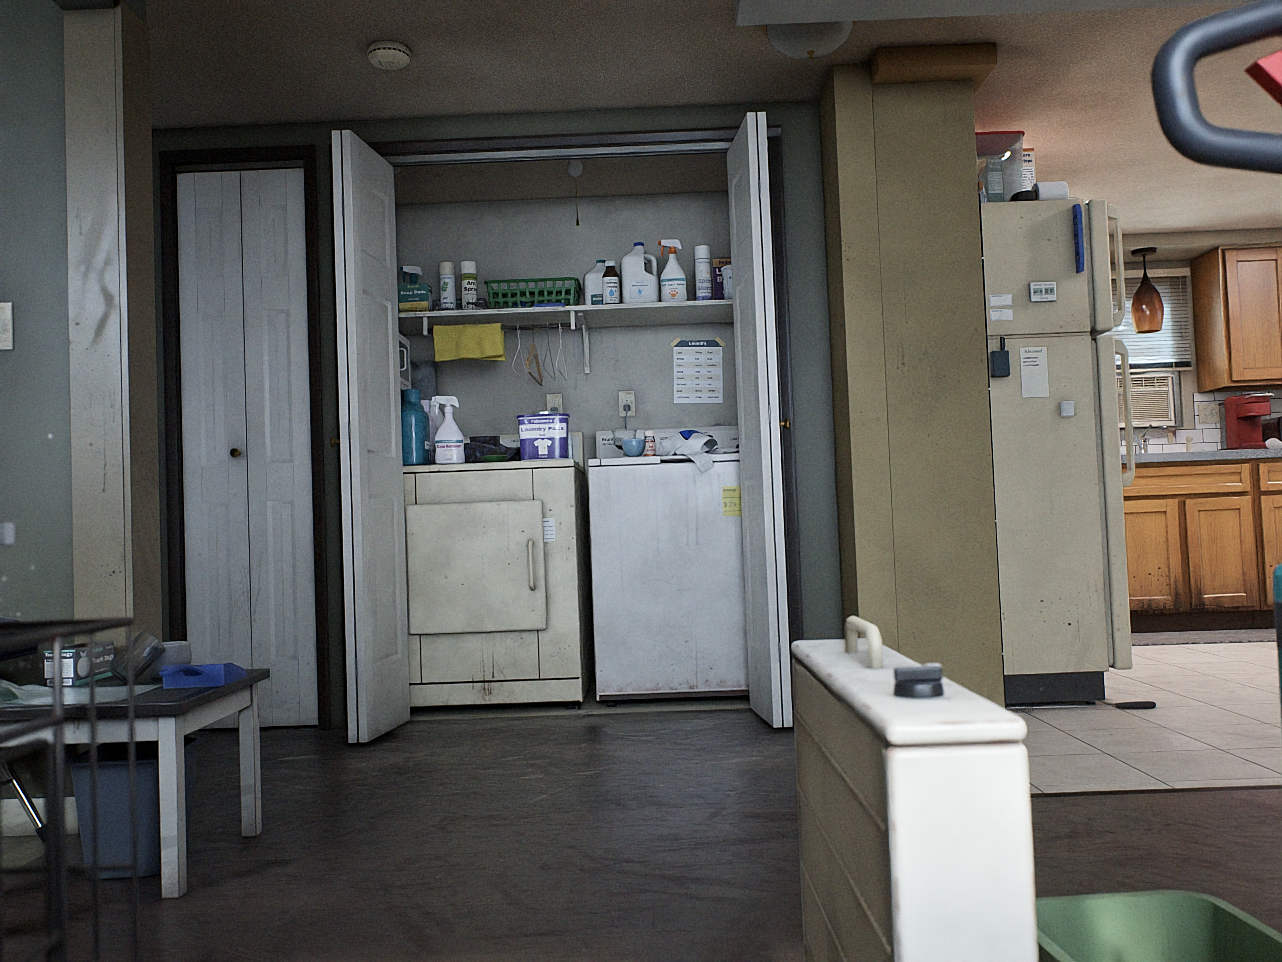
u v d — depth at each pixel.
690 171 4.368
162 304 3.660
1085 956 1.238
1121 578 3.503
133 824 0.593
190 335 3.682
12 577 2.470
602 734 3.349
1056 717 3.343
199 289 3.688
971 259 3.353
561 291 4.591
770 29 2.995
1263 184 4.855
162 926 1.831
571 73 3.375
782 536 3.294
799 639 3.588
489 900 1.897
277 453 3.668
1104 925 1.243
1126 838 2.109
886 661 1.037
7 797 2.451
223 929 1.806
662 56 3.277
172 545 3.629
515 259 4.655
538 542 3.780
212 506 3.665
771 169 3.658
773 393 3.312
